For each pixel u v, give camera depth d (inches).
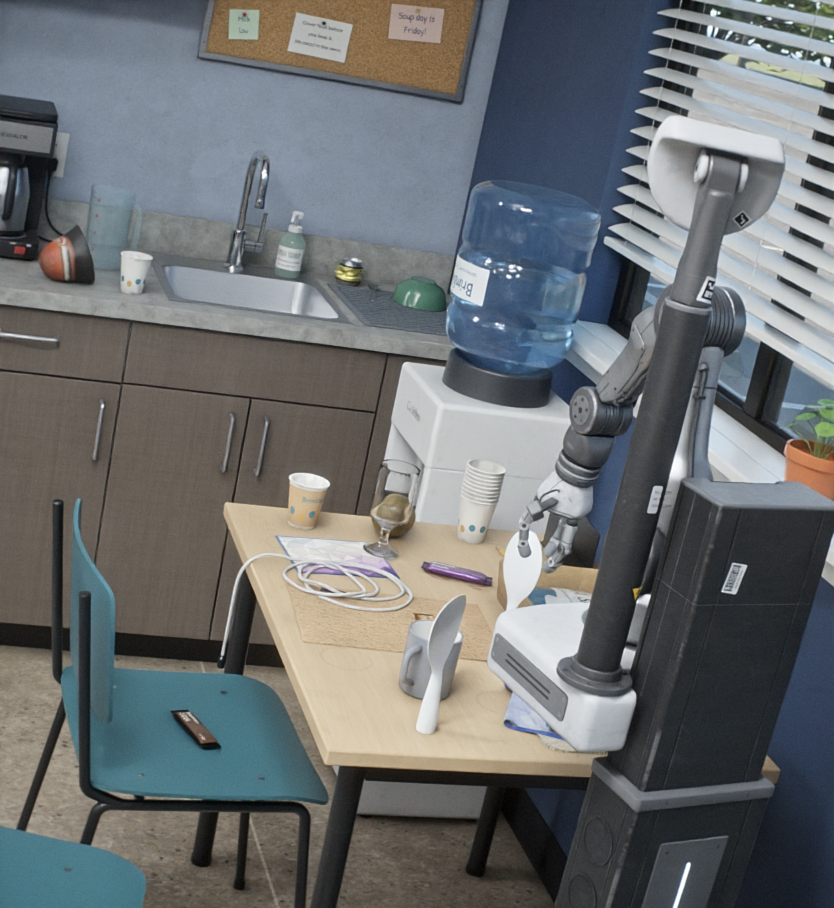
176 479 148.90
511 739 91.50
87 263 142.53
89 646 95.31
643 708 74.76
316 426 150.66
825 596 98.58
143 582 151.51
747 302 114.61
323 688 92.87
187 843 128.06
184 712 109.77
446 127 168.50
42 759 113.75
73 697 108.97
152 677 114.19
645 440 70.44
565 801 131.82
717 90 122.14
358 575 110.20
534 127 154.76
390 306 160.19
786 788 100.23
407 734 89.53
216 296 161.34
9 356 140.96
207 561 152.46
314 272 169.12
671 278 125.31
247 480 150.73
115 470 147.09
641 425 70.53
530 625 79.17
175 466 148.45
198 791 100.57
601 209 137.94
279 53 160.66
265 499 151.83
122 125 159.84
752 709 76.00
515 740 91.48
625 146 136.53
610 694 73.17
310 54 161.40
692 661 73.01
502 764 89.13
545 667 76.11
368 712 91.13
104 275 149.67
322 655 97.08
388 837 135.45
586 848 77.35
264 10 158.77
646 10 132.84
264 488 151.43
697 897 78.25
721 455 107.79
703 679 73.75
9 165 145.71
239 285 161.63
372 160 167.71
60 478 145.98
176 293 160.17
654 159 68.53
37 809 127.90
